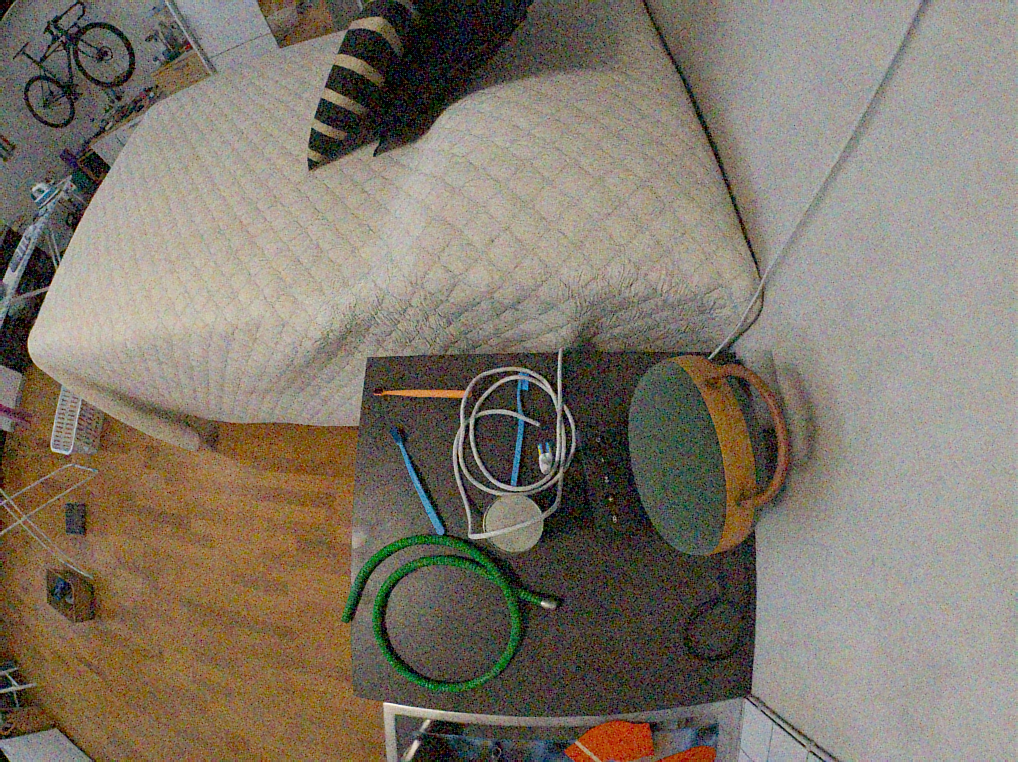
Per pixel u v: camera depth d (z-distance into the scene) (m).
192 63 1.706
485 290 0.567
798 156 0.407
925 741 0.153
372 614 0.549
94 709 1.101
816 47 0.304
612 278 0.547
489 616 0.554
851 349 0.358
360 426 0.654
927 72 0.172
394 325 0.667
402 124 0.653
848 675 0.289
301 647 1.324
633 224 0.522
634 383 0.653
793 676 0.390
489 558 0.566
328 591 1.399
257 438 1.608
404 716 0.517
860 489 0.336
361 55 0.475
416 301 0.588
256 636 1.334
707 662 0.509
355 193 0.710
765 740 0.394
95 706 1.111
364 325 0.662
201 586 1.400
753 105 0.487
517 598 0.561
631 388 0.651
